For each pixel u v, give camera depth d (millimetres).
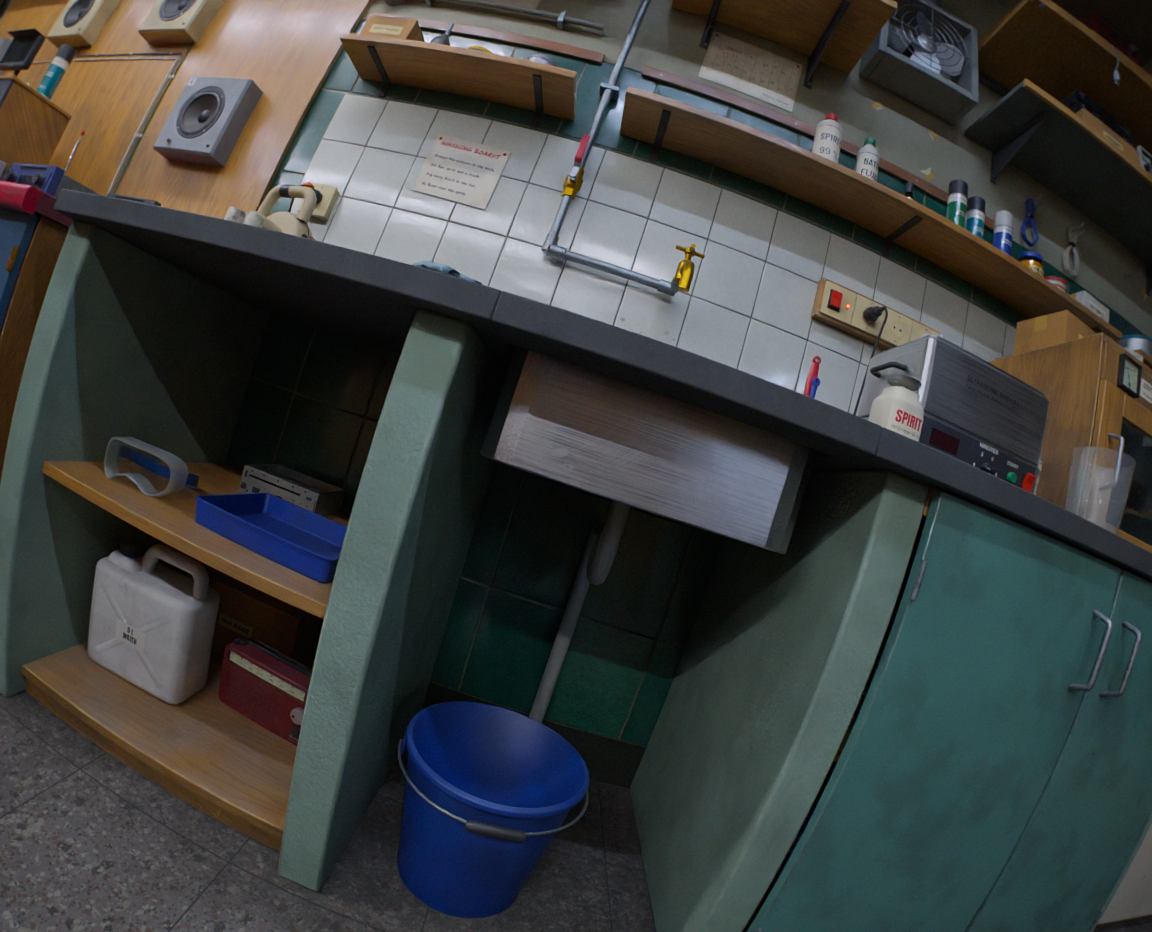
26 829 398
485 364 734
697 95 1186
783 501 656
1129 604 570
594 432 654
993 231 1186
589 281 1169
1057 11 832
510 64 1014
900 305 1177
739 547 1038
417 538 656
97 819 486
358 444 1160
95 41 1154
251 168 1150
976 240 1015
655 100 1012
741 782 667
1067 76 1003
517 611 1157
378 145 1170
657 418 655
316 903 551
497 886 629
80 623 746
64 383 621
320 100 1176
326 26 1160
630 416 654
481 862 610
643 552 1163
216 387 1035
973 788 562
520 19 1186
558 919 675
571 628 1094
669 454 654
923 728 563
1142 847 650
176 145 1078
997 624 567
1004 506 550
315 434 1160
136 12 1157
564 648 1092
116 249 644
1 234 543
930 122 1195
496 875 621
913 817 561
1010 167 1196
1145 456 880
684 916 631
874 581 586
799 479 661
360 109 1172
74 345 621
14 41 829
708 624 1060
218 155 1108
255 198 1148
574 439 653
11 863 343
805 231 1178
